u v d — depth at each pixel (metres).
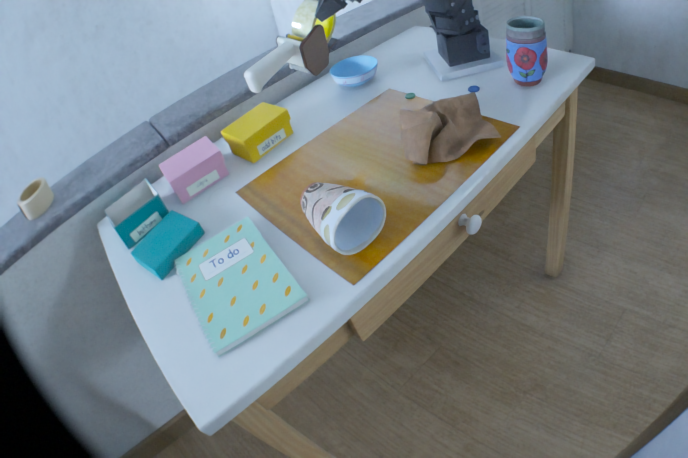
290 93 1.007
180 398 0.356
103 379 0.669
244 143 0.724
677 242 1.310
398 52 1.092
